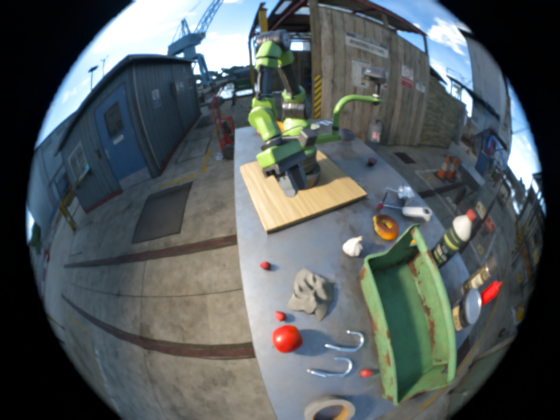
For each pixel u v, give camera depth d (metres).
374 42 1.301
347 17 0.966
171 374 0.649
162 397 0.392
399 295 0.364
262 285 0.424
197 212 1.833
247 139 1.033
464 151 3.893
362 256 0.463
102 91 0.720
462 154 3.507
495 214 1.482
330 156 0.841
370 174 0.733
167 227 1.694
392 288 0.382
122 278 1.191
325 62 1.639
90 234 1.607
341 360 0.278
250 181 0.685
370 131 2.099
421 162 2.549
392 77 1.802
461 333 0.192
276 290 0.414
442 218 1.598
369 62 1.620
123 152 1.867
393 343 0.276
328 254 0.477
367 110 2.286
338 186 0.644
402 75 1.738
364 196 0.617
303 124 0.500
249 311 0.376
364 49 1.439
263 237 0.526
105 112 1.101
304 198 0.605
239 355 0.887
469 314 0.154
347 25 1.106
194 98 4.569
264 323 0.355
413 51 1.235
